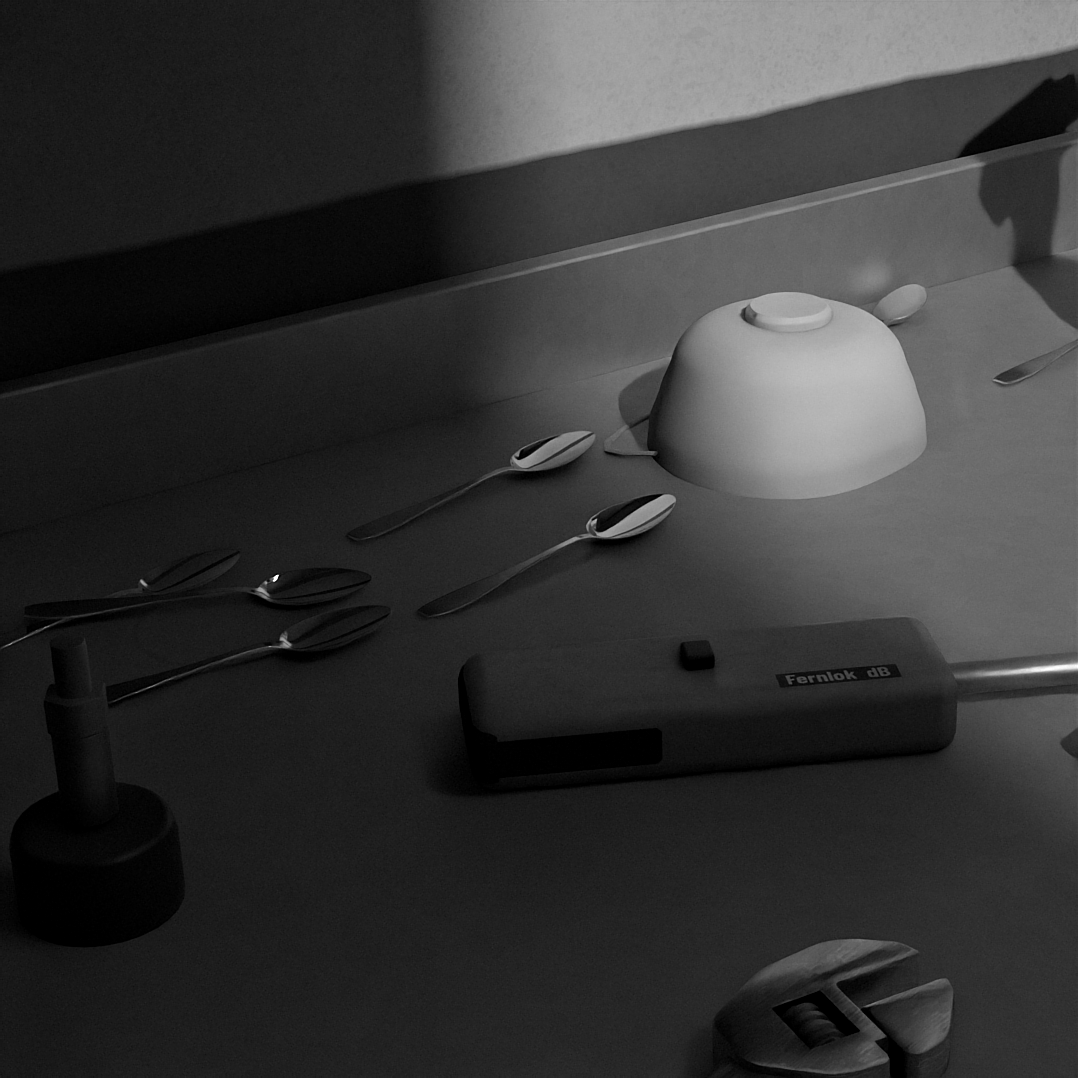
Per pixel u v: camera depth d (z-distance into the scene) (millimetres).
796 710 758
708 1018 650
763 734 760
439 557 921
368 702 818
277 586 899
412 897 709
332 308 1012
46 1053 646
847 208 1137
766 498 961
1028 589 879
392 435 1035
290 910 705
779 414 954
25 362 967
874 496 959
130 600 883
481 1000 661
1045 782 755
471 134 1044
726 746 760
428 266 1056
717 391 965
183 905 709
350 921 699
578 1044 642
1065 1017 645
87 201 957
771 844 728
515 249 1078
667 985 665
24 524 959
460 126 1040
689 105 1102
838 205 1133
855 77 1150
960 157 1206
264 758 786
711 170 1123
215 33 962
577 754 755
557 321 1067
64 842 691
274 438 1009
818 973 644
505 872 719
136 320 988
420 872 721
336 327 1006
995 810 741
